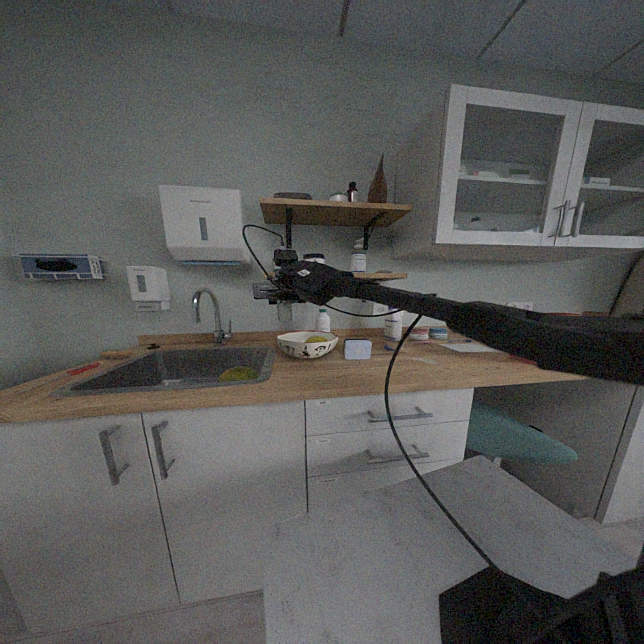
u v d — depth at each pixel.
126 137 0.773
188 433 0.444
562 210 0.739
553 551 0.272
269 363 0.629
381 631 0.209
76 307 0.861
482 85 0.899
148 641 0.517
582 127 0.689
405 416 0.466
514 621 0.177
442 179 0.662
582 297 1.191
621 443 0.658
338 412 0.482
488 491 0.356
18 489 0.419
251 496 0.496
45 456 0.413
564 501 0.803
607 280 1.190
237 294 0.936
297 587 0.241
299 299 0.425
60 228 0.801
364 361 0.642
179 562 0.507
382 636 0.206
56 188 0.775
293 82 0.807
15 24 0.677
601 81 0.963
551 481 0.839
